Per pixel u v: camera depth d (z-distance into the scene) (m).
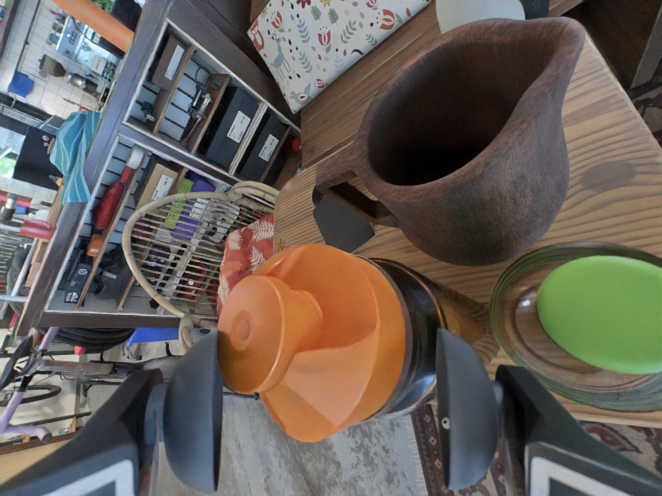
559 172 0.151
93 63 1.087
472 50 0.142
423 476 0.810
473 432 0.056
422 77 0.167
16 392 1.004
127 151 1.146
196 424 0.056
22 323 0.964
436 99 0.185
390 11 0.729
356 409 0.064
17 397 1.000
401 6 0.721
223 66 0.977
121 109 0.849
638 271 0.060
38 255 1.109
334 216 0.386
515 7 0.171
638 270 0.060
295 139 1.342
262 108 1.132
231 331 0.073
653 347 0.056
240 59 0.995
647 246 0.193
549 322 0.068
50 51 2.877
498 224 0.157
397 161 0.217
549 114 0.114
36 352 0.617
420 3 0.718
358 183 0.397
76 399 3.518
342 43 0.812
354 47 0.813
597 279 0.064
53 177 1.471
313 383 0.063
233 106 1.081
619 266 0.062
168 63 0.925
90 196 0.892
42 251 1.140
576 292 0.066
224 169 1.221
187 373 0.062
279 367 0.061
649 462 0.553
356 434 0.984
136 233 1.093
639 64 0.659
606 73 0.235
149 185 1.064
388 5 0.721
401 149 0.214
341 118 0.861
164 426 0.060
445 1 0.185
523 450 0.061
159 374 0.074
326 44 0.820
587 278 0.065
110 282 1.145
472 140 0.233
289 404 0.065
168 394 0.063
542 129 0.116
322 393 0.063
